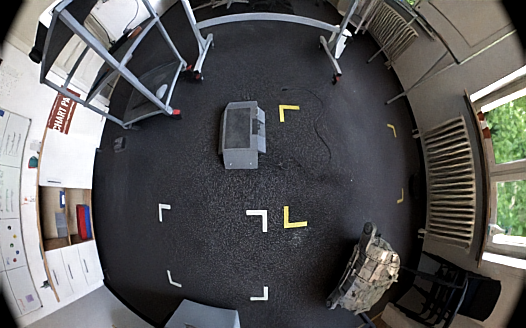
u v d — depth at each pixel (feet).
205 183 2.136
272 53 2.597
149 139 2.248
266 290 1.864
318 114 2.352
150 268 1.812
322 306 1.772
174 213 2.044
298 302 1.812
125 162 2.162
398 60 2.238
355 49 2.863
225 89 2.408
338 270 1.913
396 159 2.269
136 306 1.466
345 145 2.272
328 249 1.989
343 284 1.548
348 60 2.701
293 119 2.321
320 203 2.112
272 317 1.747
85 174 1.371
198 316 1.269
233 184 2.142
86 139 1.551
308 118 2.332
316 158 2.223
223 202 2.098
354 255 1.744
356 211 2.089
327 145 2.262
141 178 2.118
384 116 2.442
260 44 2.656
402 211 2.067
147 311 1.503
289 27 2.860
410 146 2.356
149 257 1.859
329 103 2.402
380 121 2.406
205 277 1.877
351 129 2.329
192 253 1.944
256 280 1.900
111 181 2.071
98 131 2.103
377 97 2.531
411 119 2.508
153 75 1.902
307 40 2.755
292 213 2.087
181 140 2.243
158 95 1.696
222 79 2.451
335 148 2.258
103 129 2.328
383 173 2.207
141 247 1.880
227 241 2.004
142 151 2.207
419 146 2.288
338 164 2.215
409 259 1.804
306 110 2.357
